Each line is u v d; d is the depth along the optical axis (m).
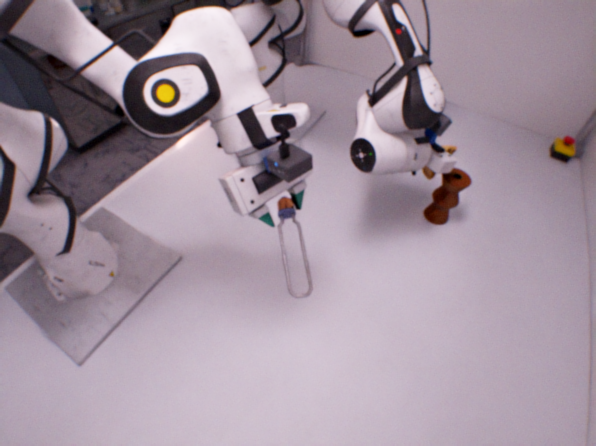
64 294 0.679
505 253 0.804
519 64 1.068
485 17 1.029
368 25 0.540
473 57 1.140
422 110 0.531
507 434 0.534
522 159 1.070
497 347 0.644
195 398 0.577
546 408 0.560
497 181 0.988
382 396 0.585
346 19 0.557
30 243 0.541
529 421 0.547
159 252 0.772
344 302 0.713
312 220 0.867
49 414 0.541
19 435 0.512
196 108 0.352
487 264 0.782
